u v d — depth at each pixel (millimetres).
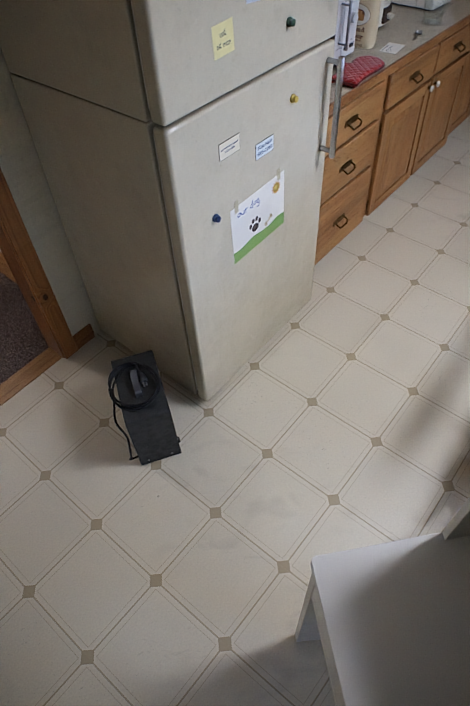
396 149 2580
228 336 1931
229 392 2143
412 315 2384
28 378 2226
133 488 1881
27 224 1806
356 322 2369
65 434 2041
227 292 1766
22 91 1478
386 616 904
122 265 1776
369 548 984
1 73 1471
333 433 1998
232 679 1474
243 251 1715
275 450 1961
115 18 1046
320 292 2505
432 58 2382
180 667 1499
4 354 2326
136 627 1575
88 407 2121
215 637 1550
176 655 1521
